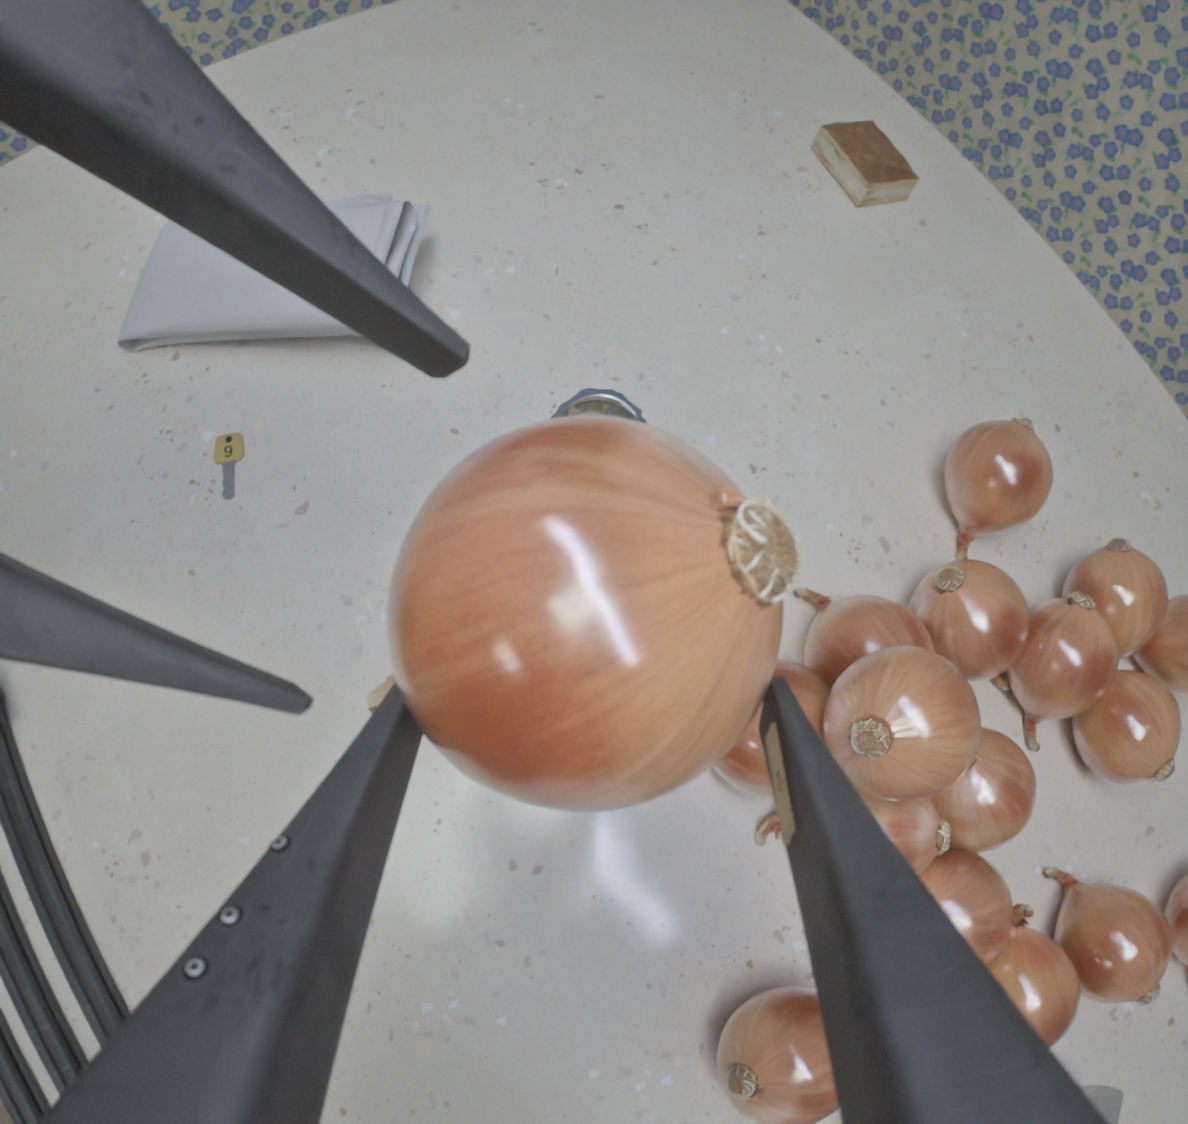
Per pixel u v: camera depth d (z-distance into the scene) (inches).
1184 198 18.25
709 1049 13.99
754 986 14.59
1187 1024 14.91
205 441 17.32
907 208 23.54
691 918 14.99
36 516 15.99
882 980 3.02
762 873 15.50
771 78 25.30
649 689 4.14
